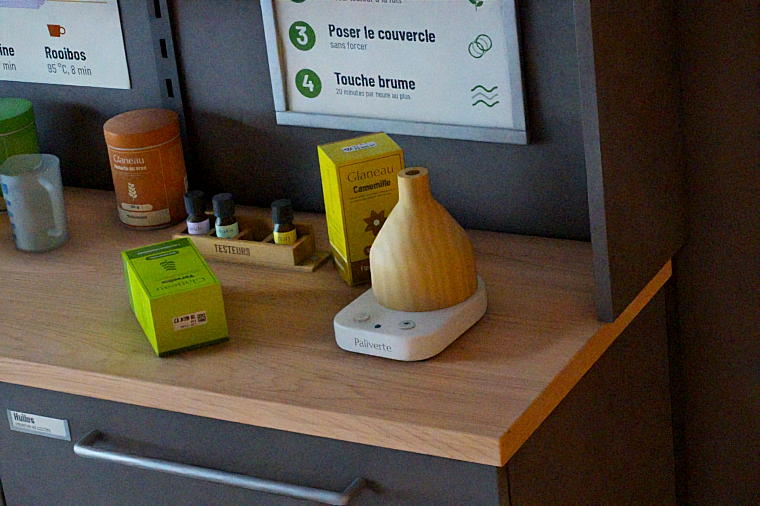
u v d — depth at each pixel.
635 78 1.992
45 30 2.469
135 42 2.409
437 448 1.854
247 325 2.099
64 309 2.190
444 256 1.998
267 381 1.974
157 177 2.351
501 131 2.194
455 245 2.008
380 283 2.023
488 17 2.152
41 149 2.554
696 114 2.116
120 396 2.029
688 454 2.293
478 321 2.045
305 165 2.358
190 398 1.982
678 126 2.112
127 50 2.420
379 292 2.030
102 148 2.502
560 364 1.937
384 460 1.906
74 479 2.129
